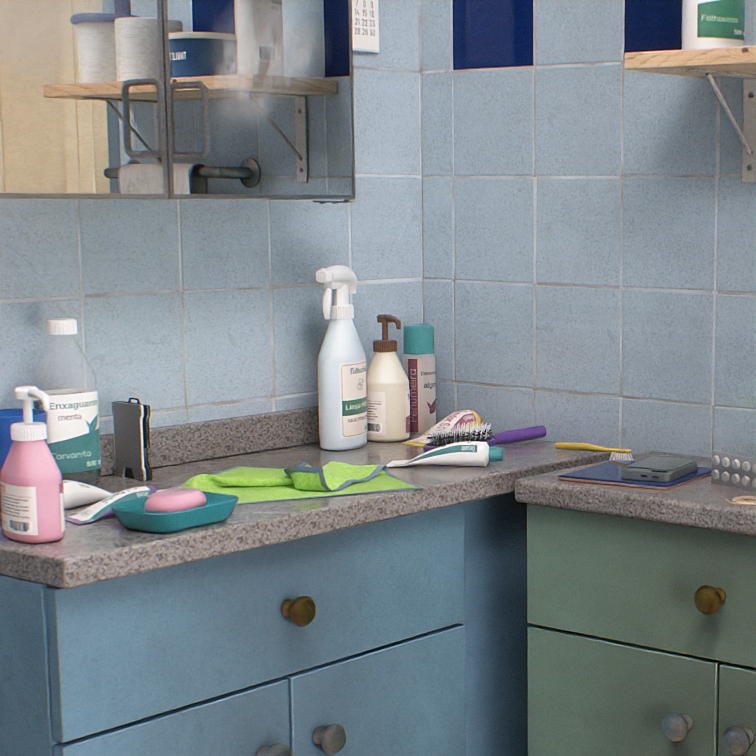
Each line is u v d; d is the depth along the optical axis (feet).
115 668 5.465
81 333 6.627
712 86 6.726
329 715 6.295
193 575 5.691
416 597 6.626
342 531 6.252
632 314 7.482
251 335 7.345
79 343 6.624
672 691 6.467
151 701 5.600
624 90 7.353
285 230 7.443
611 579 6.573
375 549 6.407
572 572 6.685
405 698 6.633
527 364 7.877
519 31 7.653
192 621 5.708
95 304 6.666
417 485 6.525
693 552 6.324
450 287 8.099
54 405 6.258
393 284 8.039
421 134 8.088
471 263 8.002
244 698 5.938
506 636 7.349
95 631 5.385
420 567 6.627
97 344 6.693
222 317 7.201
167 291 6.952
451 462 6.981
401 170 8.002
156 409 6.964
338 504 6.142
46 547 5.364
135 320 6.831
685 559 6.350
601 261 7.546
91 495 6.040
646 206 7.363
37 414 6.083
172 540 5.521
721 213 7.139
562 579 6.721
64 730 5.327
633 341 7.498
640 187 7.368
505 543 7.277
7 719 5.481
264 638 5.986
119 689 5.487
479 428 7.484
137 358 6.859
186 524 5.621
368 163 7.819
